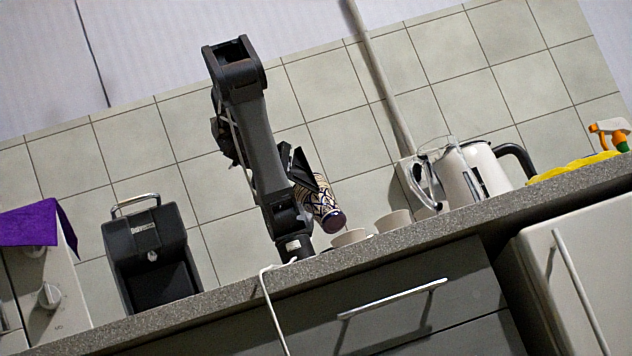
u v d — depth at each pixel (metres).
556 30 3.184
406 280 2.347
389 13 3.170
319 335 2.302
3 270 2.357
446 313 2.332
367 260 2.312
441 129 3.075
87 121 3.016
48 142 2.993
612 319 2.282
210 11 3.137
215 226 2.956
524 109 3.108
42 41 3.080
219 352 2.279
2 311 2.288
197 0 3.144
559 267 2.307
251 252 2.943
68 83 3.050
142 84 3.062
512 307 2.485
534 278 2.320
